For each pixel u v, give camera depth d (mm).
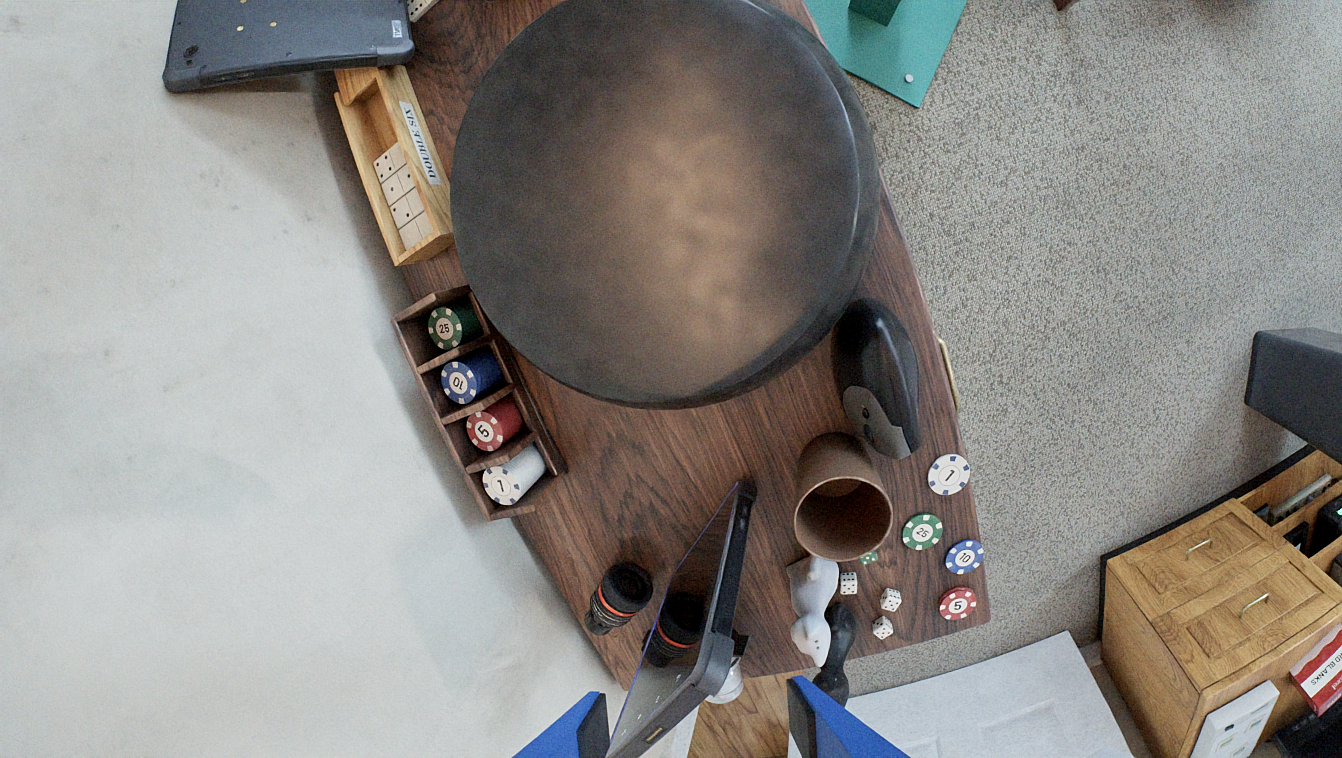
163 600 188
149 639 170
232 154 313
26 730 81
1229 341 877
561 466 467
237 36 277
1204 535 877
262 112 348
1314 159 646
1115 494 1071
